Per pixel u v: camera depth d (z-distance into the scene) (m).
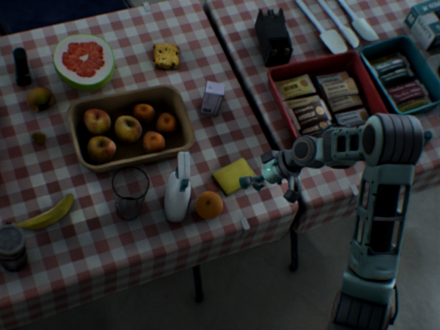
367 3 2.347
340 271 2.705
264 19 2.153
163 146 1.947
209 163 1.986
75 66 1.969
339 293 1.483
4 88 2.005
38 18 2.483
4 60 2.048
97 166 1.860
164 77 2.098
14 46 2.075
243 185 1.775
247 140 2.038
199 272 2.483
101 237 1.841
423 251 2.794
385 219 1.396
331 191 1.999
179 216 1.855
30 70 2.045
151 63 2.115
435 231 2.843
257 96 2.114
